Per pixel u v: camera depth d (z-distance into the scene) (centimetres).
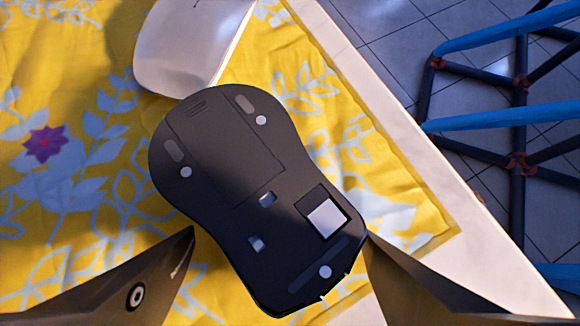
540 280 13.3
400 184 14.9
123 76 17.0
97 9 19.1
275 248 10.1
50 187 14.3
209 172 10.8
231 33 15.7
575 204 107.8
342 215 10.7
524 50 130.3
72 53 17.7
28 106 16.1
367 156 15.4
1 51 17.5
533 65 133.1
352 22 140.7
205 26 15.4
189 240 11.4
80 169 14.7
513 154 112.2
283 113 11.9
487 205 106.8
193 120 11.5
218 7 16.0
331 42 18.6
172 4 16.0
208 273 13.0
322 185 11.1
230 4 16.2
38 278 12.7
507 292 13.1
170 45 15.2
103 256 13.2
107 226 13.7
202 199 10.5
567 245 101.9
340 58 18.1
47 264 12.9
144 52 15.4
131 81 16.9
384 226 14.0
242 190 10.7
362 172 15.1
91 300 6.8
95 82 16.8
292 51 18.1
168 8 15.9
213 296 12.6
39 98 16.3
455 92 126.1
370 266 11.1
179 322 12.2
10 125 15.6
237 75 17.3
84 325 6.2
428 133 108.9
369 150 15.6
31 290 12.6
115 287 7.3
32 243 13.3
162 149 11.0
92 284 7.4
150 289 8.7
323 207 10.8
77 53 17.7
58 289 12.5
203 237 13.6
